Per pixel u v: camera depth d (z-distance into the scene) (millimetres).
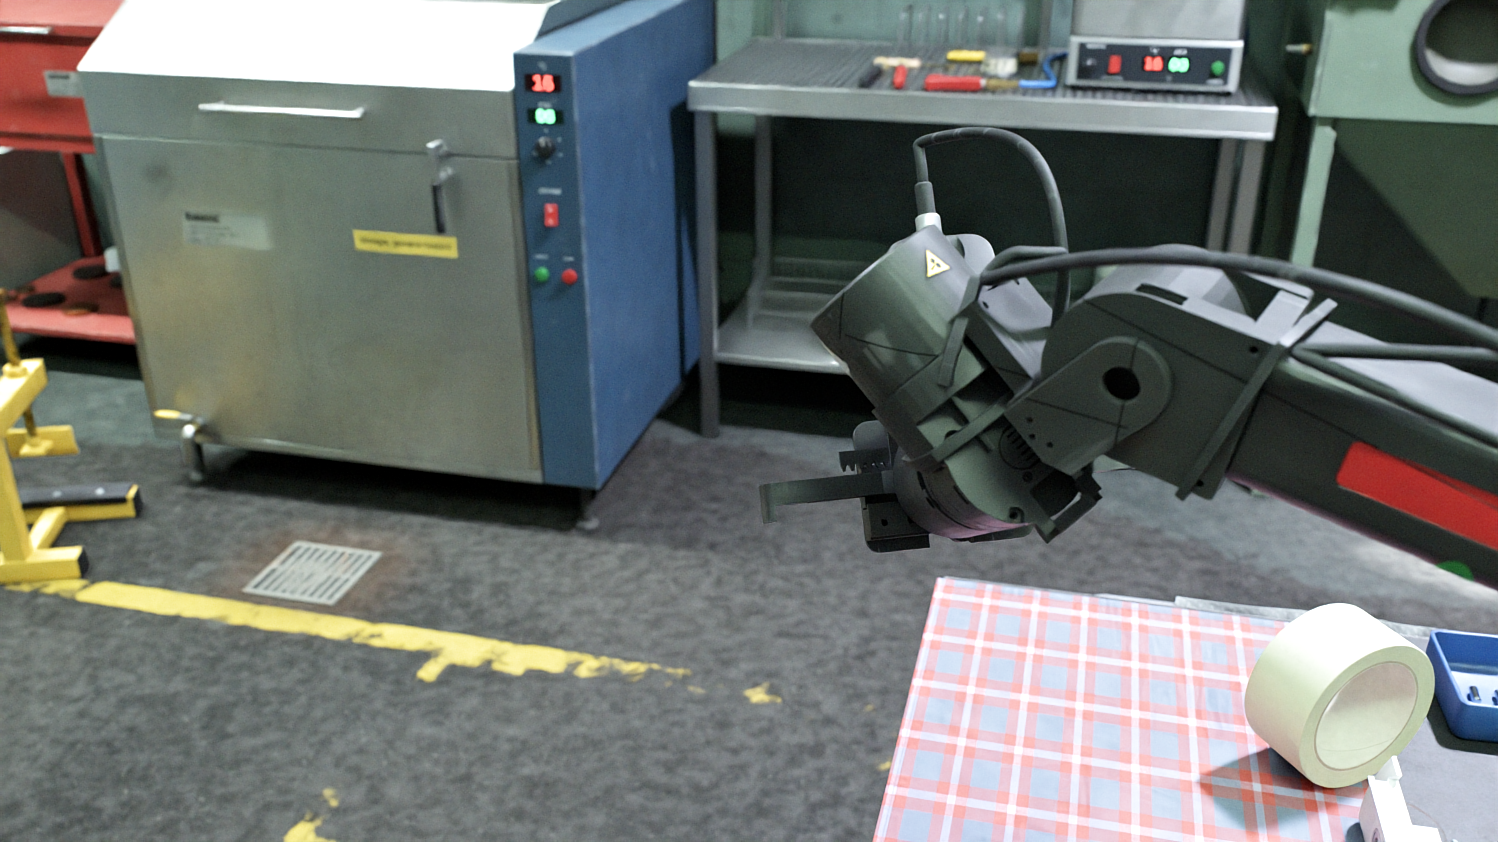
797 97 2873
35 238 4029
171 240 2799
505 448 2803
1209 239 3321
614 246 2727
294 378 2865
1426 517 422
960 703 938
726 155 3616
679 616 2580
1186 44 2725
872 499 618
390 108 2549
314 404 2880
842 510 2952
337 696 2360
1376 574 2699
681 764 2190
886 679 2394
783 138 3557
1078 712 928
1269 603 2606
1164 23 2719
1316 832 821
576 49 2445
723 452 3213
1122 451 464
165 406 2986
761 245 3624
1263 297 469
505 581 2698
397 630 2544
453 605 2620
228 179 2703
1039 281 3542
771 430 3321
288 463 3177
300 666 2442
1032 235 3496
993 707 934
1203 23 2701
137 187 2766
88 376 3658
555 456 2780
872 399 519
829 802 2105
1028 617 1034
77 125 3306
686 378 3614
